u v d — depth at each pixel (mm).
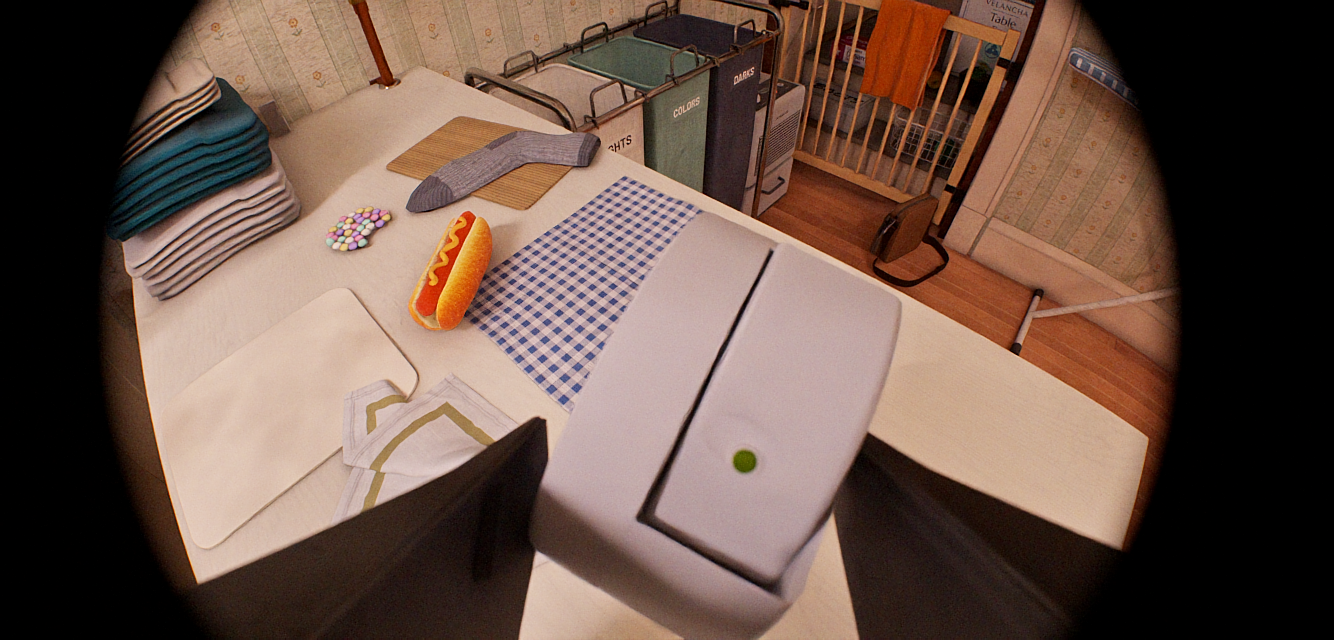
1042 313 1459
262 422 400
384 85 885
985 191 1545
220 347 467
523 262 523
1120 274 1348
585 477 71
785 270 77
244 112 542
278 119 775
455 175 609
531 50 1056
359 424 394
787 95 1580
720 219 95
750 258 83
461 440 381
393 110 813
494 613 69
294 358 448
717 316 73
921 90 1538
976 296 1598
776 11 1146
